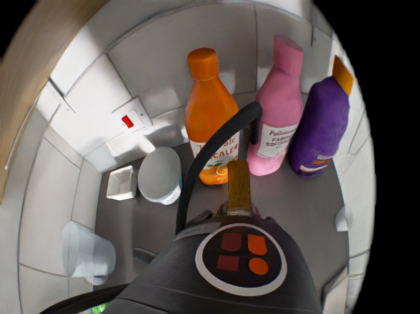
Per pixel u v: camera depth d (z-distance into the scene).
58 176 0.301
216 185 0.332
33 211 0.199
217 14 0.128
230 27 0.143
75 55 0.156
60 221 0.293
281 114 0.144
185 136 0.386
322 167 0.178
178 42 0.180
